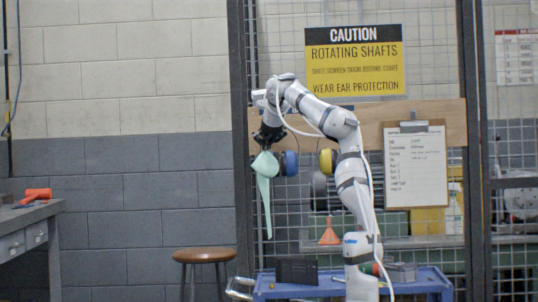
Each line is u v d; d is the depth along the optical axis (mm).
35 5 6200
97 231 6184
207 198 6129
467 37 4013
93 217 6185
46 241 6209
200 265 6136
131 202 6165
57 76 6194
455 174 5300
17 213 5185
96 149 6179
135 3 6152
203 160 6129
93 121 6179
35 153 6209
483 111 4018
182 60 6133
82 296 6195
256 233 5067
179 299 6148
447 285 3480
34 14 6201
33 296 6219
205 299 6136
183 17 6130
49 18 6194
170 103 6141
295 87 3575
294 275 3763
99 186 6180
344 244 3182
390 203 4015
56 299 6005
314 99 3474
